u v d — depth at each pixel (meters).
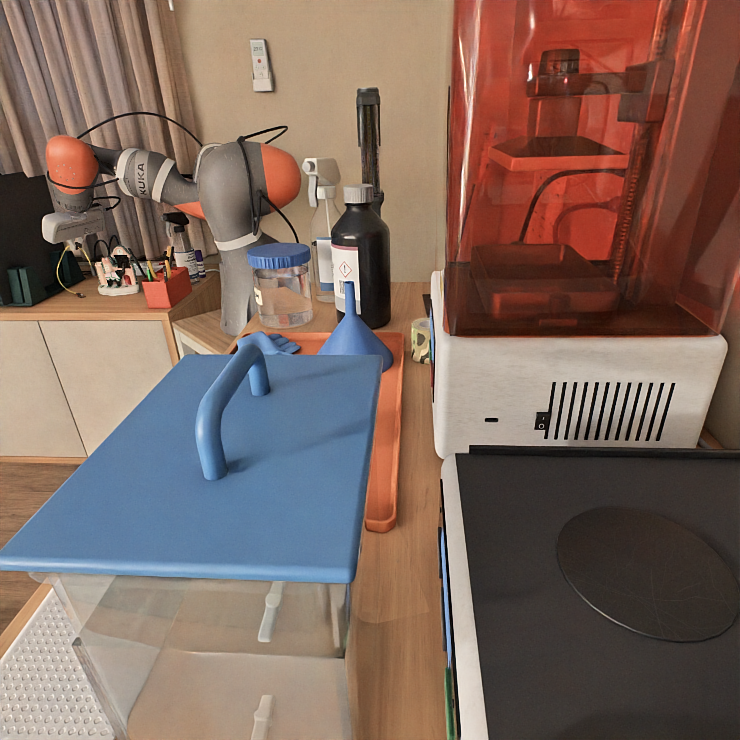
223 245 1.188
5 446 1.828
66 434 1.782
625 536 0.292
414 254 1.954
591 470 0.348
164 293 1.535
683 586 0.260
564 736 0.201
